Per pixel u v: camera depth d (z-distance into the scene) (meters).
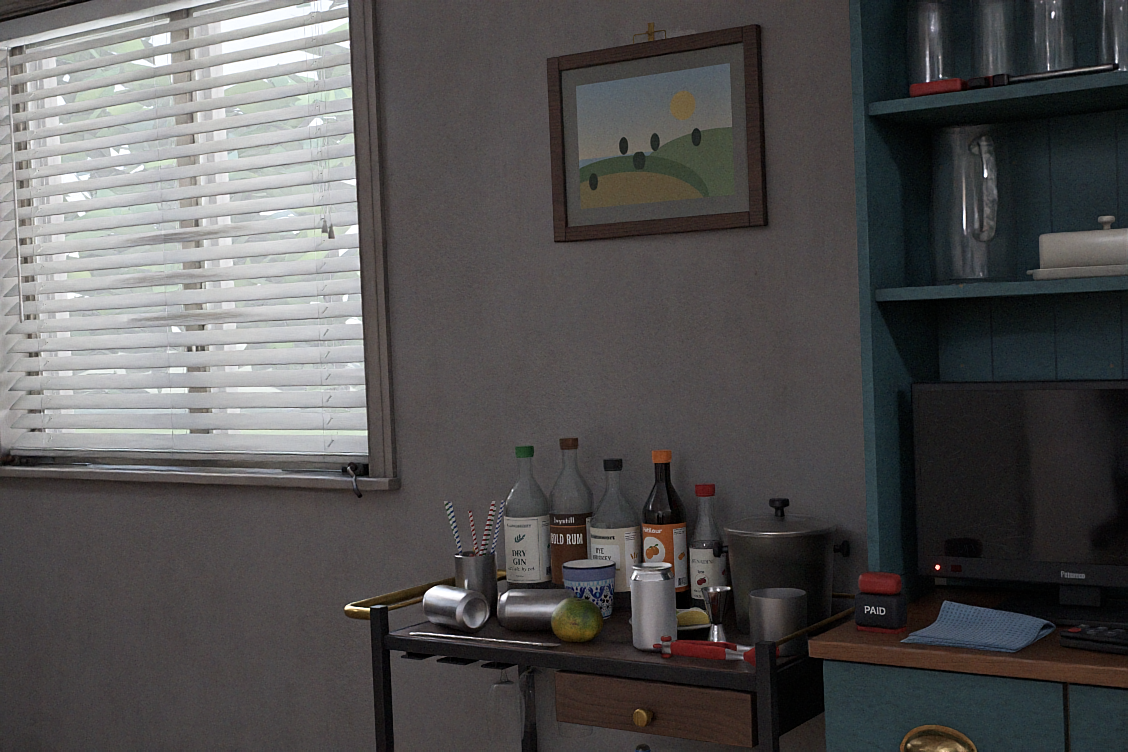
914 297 2.065
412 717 2.957
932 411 2.119
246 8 3.176
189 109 3.271
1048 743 1.806
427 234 2.873
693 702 2.087
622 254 2.628
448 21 2.818
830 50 2.390
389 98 2.909
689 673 2.097
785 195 2.447
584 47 2.651
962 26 2.256
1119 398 1.974
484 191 2.791
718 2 2.498
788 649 2.134
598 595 2.446
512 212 2.757
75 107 3.493
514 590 2.397
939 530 2.122
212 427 3.269
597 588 2.443
